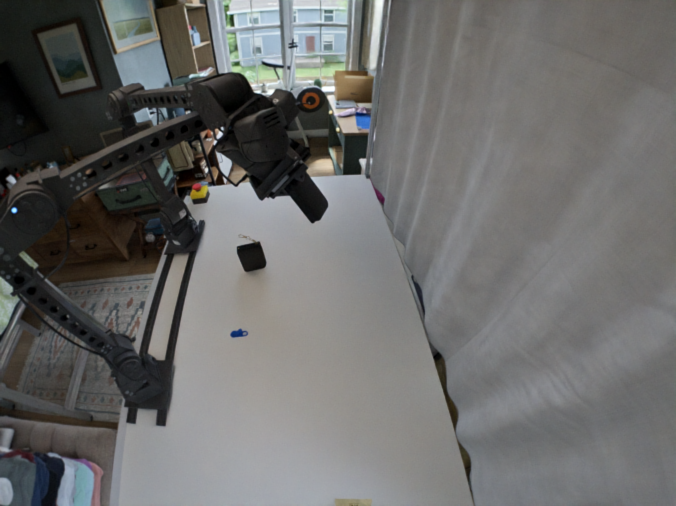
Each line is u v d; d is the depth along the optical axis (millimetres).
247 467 485
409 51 618
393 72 790
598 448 206
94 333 367
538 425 304
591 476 198
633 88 156
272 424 557
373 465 505
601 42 165
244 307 763
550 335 306
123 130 544
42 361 1242
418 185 766
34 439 645
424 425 566
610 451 188
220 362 648
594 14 157
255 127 308
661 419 141
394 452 525
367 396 615
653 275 165
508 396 395
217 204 1073
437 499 448
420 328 744
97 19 903
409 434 553
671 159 132
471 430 482
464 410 554
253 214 1035
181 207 764
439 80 535
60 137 1349
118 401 1201
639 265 179
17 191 186
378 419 577
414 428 562
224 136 342
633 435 167
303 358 674
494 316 459
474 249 481
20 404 1010
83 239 1618
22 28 726
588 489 194
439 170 606
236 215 1028
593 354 234
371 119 1012
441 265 658
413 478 484
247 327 722
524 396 349
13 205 181
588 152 230
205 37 2121
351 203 1100
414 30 563
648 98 143
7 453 410
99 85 1190
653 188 155
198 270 842
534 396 323
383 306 789
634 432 166
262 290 806
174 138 351
